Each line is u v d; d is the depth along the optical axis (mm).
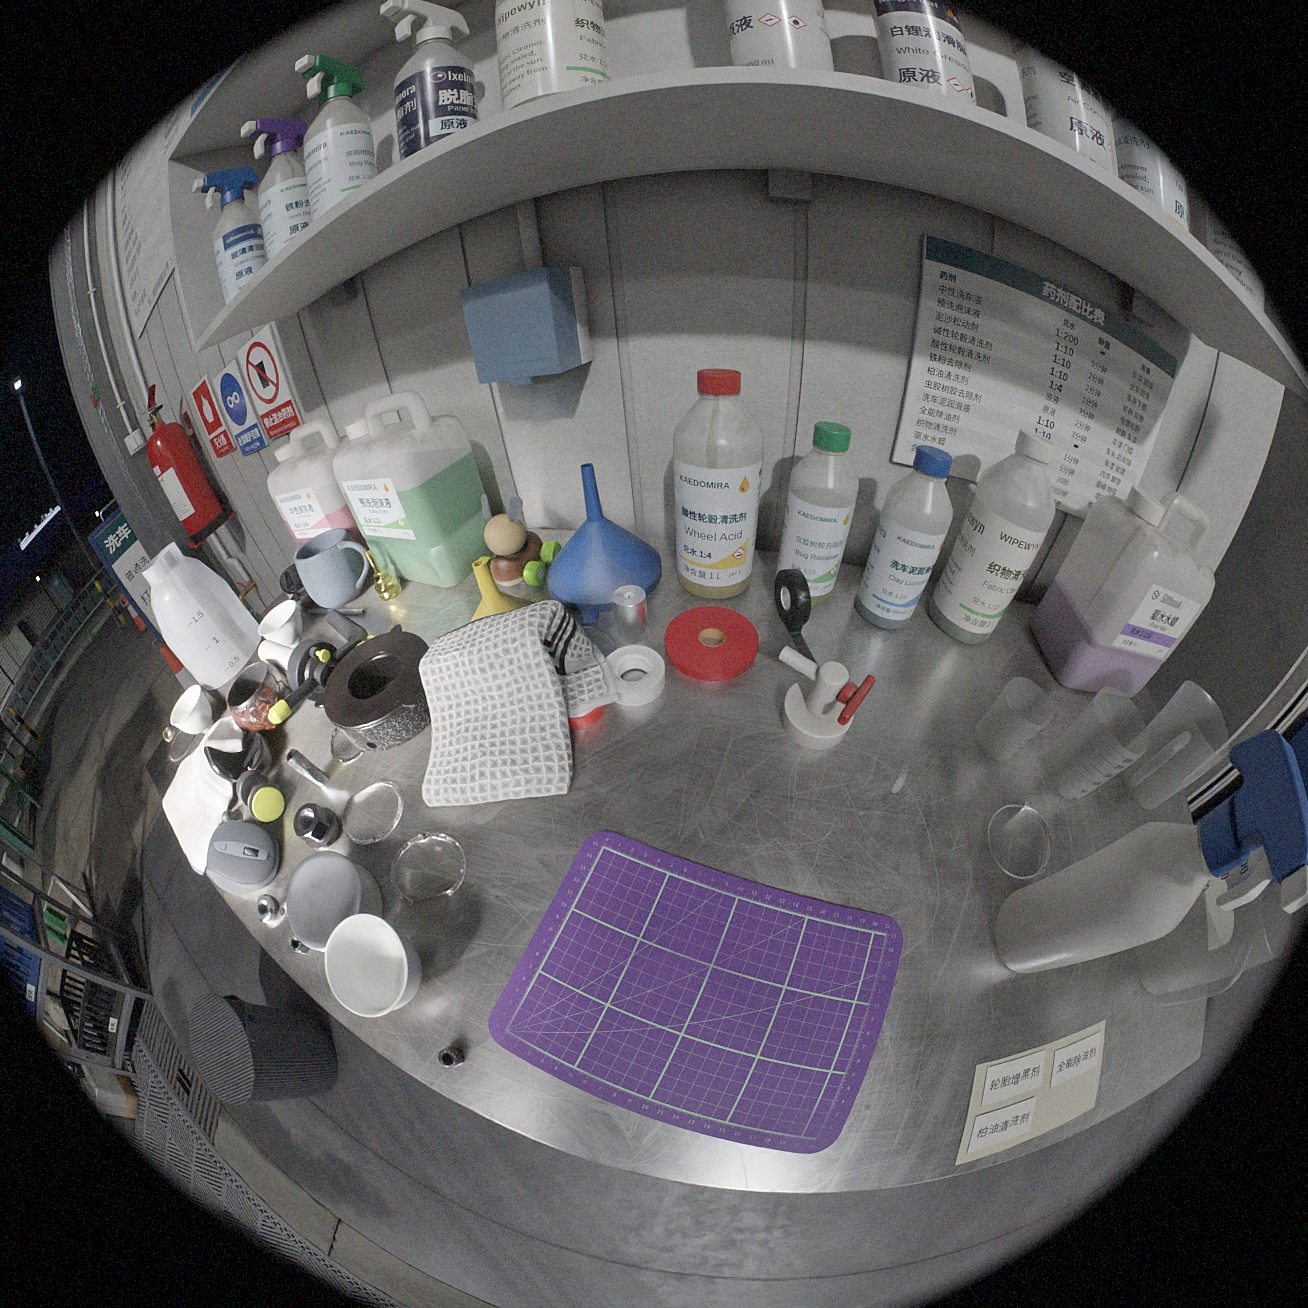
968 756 287
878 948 200
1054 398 244
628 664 379
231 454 665
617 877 256
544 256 315
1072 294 154
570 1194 373
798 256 265
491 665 320
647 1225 299
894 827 259
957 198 139
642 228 276
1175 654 696
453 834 282
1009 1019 134
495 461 542
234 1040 330
